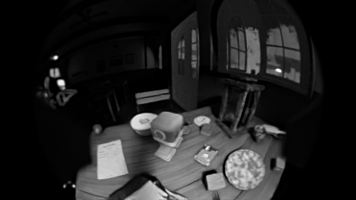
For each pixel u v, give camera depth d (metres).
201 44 1.035
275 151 0.171
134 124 0.370
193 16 1.262
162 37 2.579
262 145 0.249
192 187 0.167
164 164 0.260
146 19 1.572
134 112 2.079
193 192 0.148
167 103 2.639
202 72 1.156
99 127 0.347
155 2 1.013
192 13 1.145
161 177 0.205
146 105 2.502
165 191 0.150
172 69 2.637
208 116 0.584
